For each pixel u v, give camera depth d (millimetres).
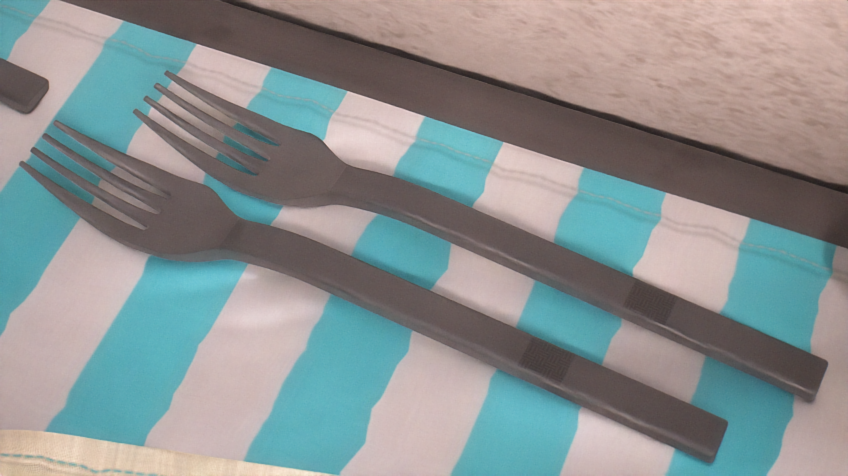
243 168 552
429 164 556
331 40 592
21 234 531
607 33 577
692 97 581
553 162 558
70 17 593
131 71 578
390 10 605
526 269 519
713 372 507
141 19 595
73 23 591
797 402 501
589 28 579
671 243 538
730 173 559
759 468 486
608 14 573
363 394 498
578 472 483
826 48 550
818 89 561
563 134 568
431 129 566
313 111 569
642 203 549
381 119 568
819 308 524
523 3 582
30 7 596
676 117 589
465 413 495
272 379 500
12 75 567
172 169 550
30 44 584
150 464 478
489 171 555
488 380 502
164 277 522
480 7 590
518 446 488
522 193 549
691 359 510
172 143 548
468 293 523
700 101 581
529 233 527
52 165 537
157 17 596
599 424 494
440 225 526
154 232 529
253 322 513
